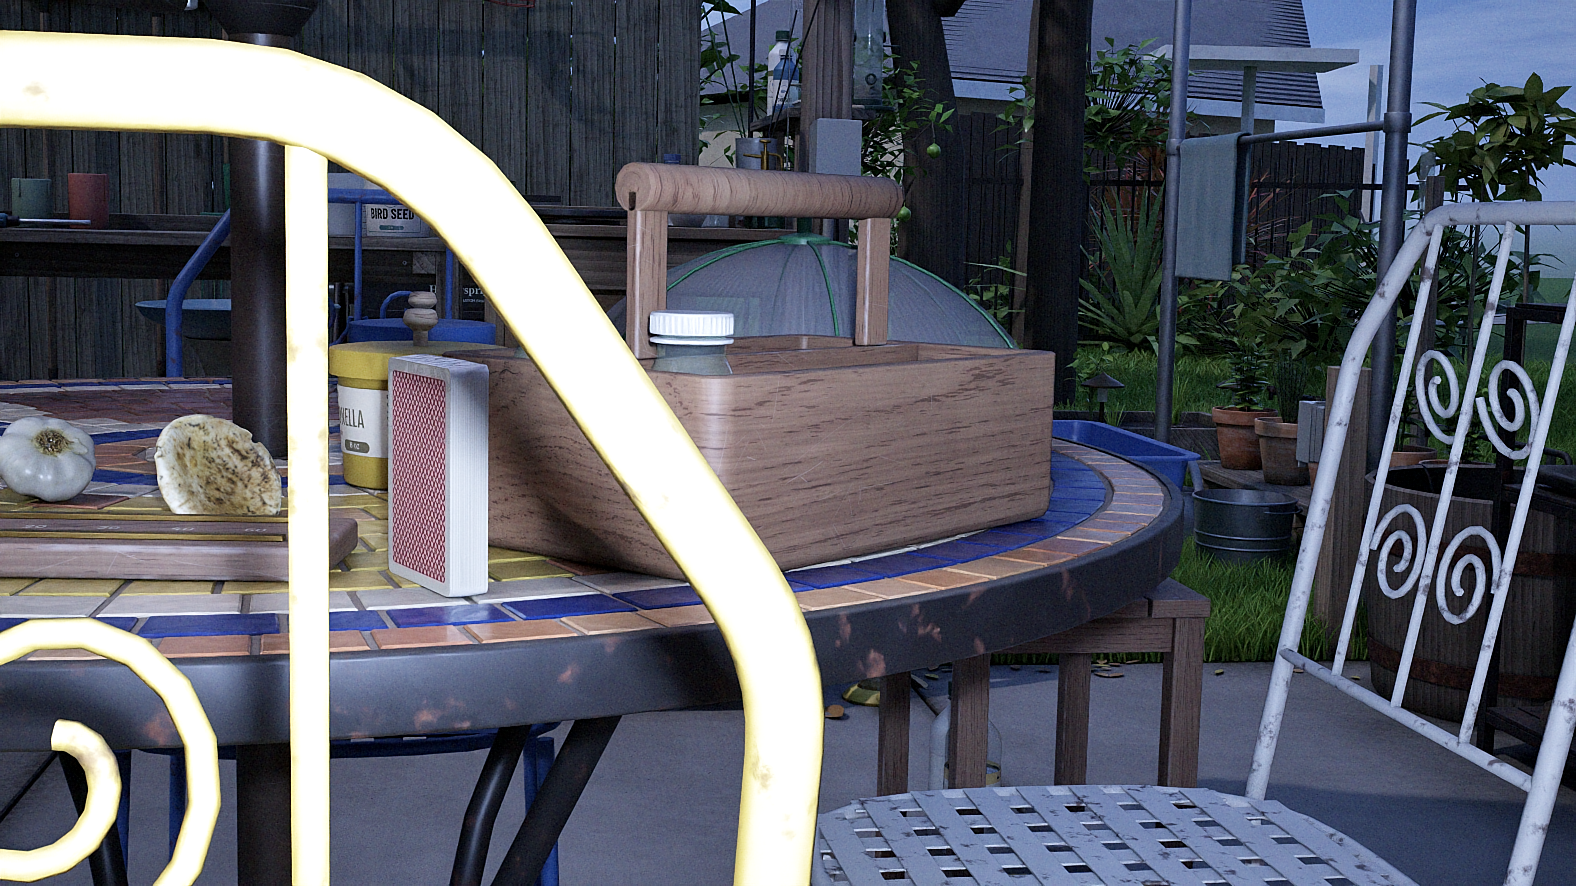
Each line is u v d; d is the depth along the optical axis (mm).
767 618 348
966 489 872
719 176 829
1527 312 3069
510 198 321
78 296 5988
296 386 327
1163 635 1977
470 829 1297
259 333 1102
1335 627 3905
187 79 303
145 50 303
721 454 732
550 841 1006
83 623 341
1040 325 8222
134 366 6041
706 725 3276
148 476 1013
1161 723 2012
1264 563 4500
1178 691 1981
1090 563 823
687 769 3009
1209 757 3152
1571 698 1089
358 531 852
